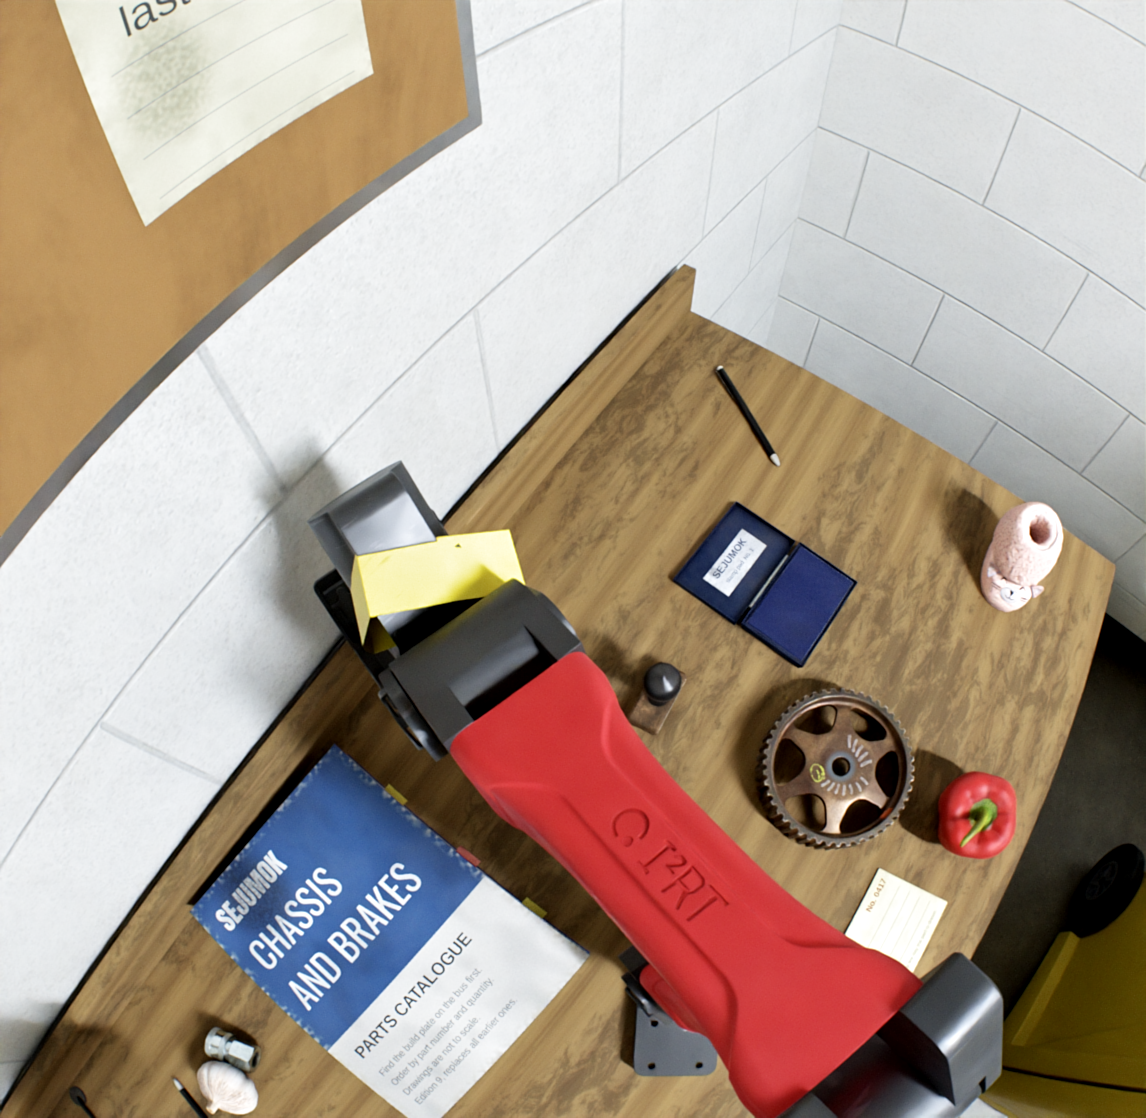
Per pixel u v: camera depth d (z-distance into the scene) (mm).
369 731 664
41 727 357
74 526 325
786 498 771
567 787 251
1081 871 1228
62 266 230
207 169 266
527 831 281
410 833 582
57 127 190
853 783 603
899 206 1060
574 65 468
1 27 140
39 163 192
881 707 632
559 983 524
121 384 292
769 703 672
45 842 392
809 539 748
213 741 540
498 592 321
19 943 391
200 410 371
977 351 1179
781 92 826
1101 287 902
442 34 328
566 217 590
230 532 446
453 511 713
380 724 667
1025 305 1036
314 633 603
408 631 340
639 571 735
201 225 283
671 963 205
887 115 937
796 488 776
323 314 417
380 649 374
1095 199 800
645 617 713
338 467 516
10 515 264
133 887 516
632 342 789
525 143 482
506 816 285
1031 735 643
